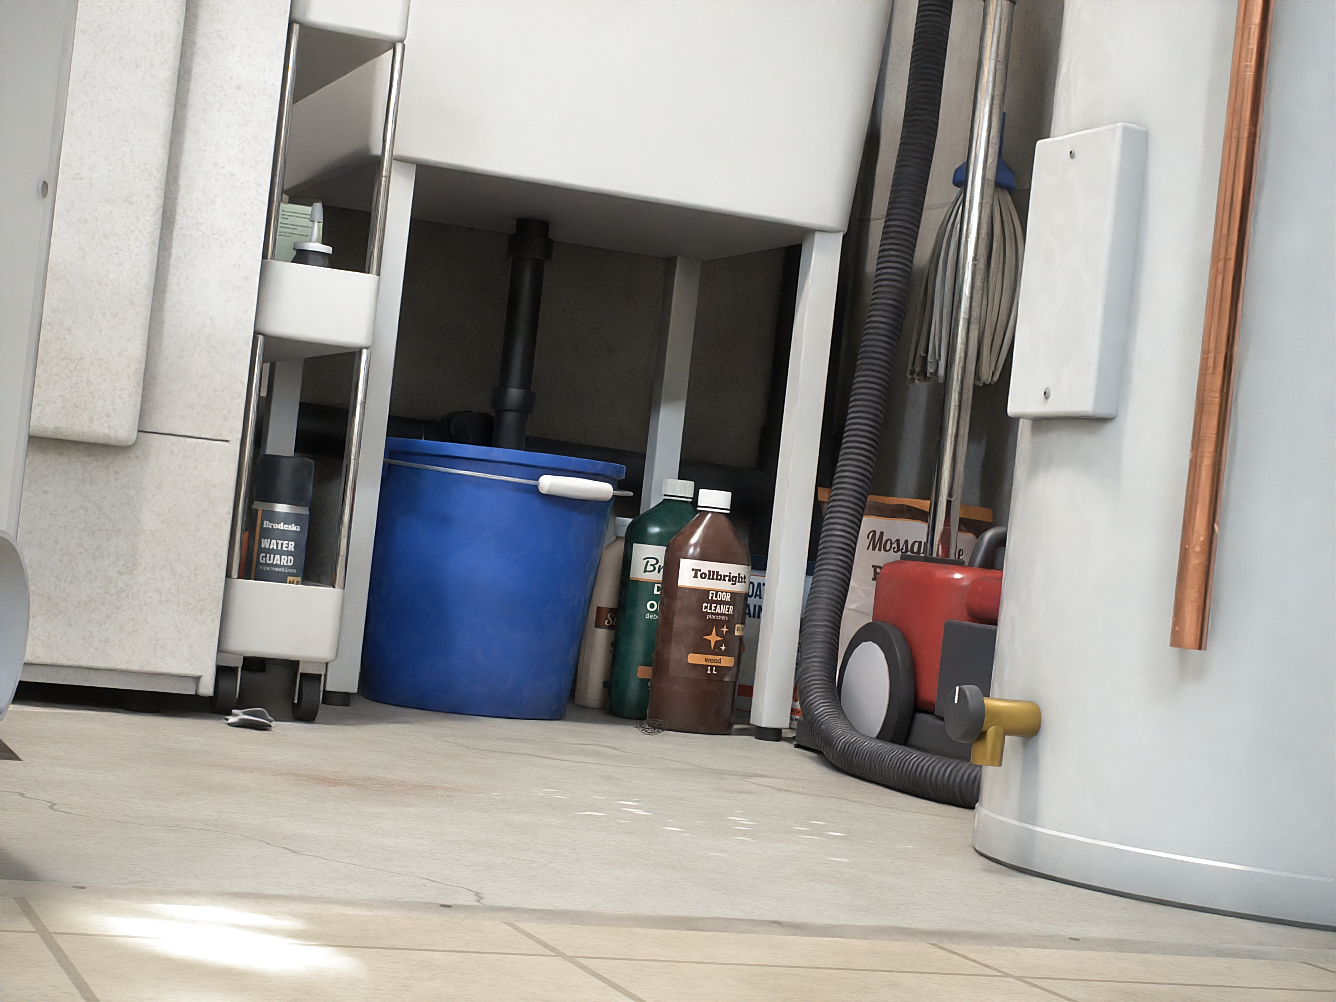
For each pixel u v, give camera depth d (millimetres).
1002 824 1673
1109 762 1585
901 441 3028
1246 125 1518
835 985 1119
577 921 1215
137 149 2039
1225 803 1535
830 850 1650
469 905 1220
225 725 2077
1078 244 1635
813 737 2341
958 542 2713
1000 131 2558
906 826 1863
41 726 1898
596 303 3079
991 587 2208
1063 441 1654
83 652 2063
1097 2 1677
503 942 1137
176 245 2082
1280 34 1551
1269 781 1524
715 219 2593
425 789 1751
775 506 2604
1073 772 1609
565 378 3067
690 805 1842
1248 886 1523
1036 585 1668
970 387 2549
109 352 2035
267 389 2803
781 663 2584
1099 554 1609
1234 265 1517
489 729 2338
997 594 2192
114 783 1584
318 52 2279
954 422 2543
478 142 2438
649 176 2504
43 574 2049
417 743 2107
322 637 2172
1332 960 1376
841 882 1489
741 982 1100
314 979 997
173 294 2082
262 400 2872
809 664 2409
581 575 2531
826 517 2521
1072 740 1612
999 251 2687
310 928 1117
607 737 2398
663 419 2948
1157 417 1583
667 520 2689
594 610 2786
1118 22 1648
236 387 2103
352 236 2966
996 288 2680
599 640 2781
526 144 2455
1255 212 1551
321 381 2957
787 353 3106
